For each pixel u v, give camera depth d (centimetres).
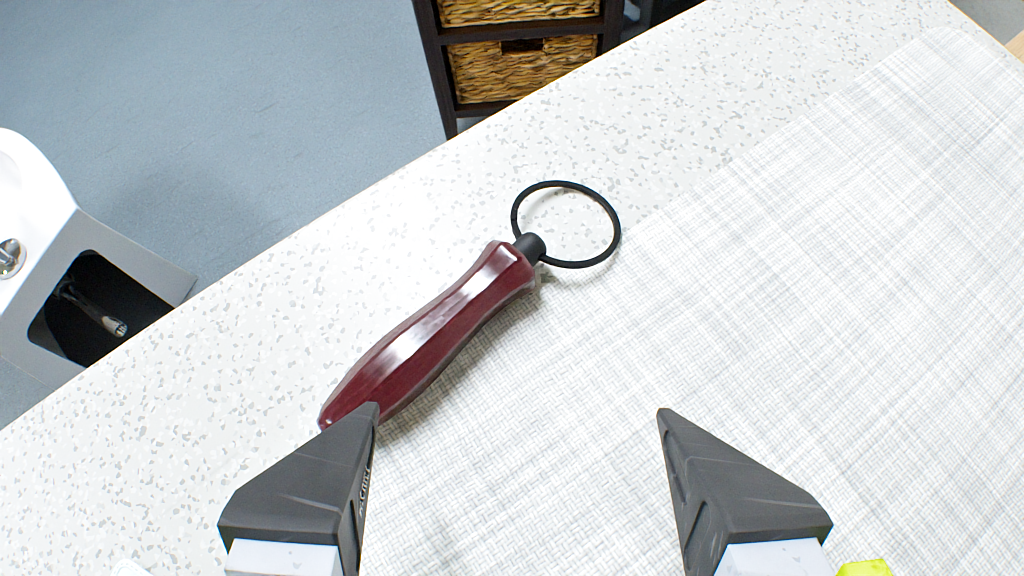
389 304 25.7
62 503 22.5
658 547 20.9
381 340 22.7
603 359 24.0
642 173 27.7
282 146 143.3
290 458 14.1
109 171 144.5
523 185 27.8
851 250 25.3
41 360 95.6
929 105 28.6
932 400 22.3
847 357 23.3
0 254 83.5
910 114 28.4
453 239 26.8
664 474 21.9
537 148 28.6
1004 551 19.5
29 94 161.4
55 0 181.9
